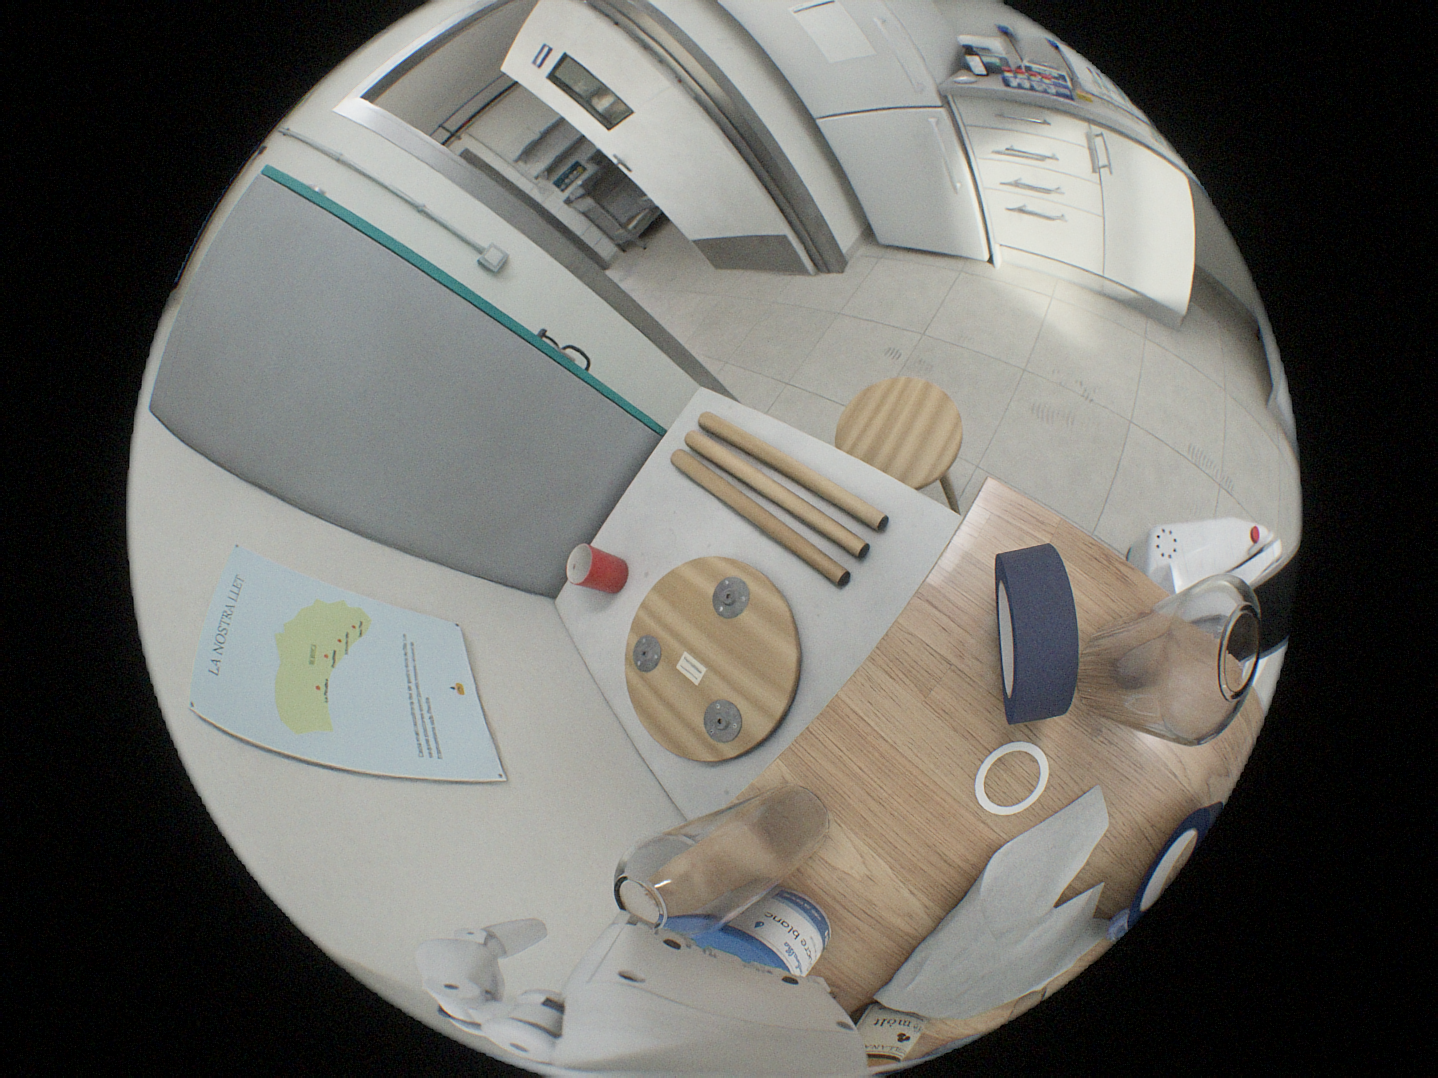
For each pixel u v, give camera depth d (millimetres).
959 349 1259
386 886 145
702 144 1254
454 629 551
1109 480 806
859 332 1565
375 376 456
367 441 491
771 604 538
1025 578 179
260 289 229
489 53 1272
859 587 501
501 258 892
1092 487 841
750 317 2027
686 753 522
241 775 89
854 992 155
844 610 501
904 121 828
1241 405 380
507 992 111
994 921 135
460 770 338
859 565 511
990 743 228
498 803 342
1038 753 198
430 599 578
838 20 474
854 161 1185
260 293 233
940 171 960
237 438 298
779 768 320
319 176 371
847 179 1444
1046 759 192
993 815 198
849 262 1734
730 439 692
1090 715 183
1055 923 90
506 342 576
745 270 2228
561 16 516
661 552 730
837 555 535
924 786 244
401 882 162
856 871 237
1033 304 1098
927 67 536
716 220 1843
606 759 542
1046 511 262
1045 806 174
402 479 562
